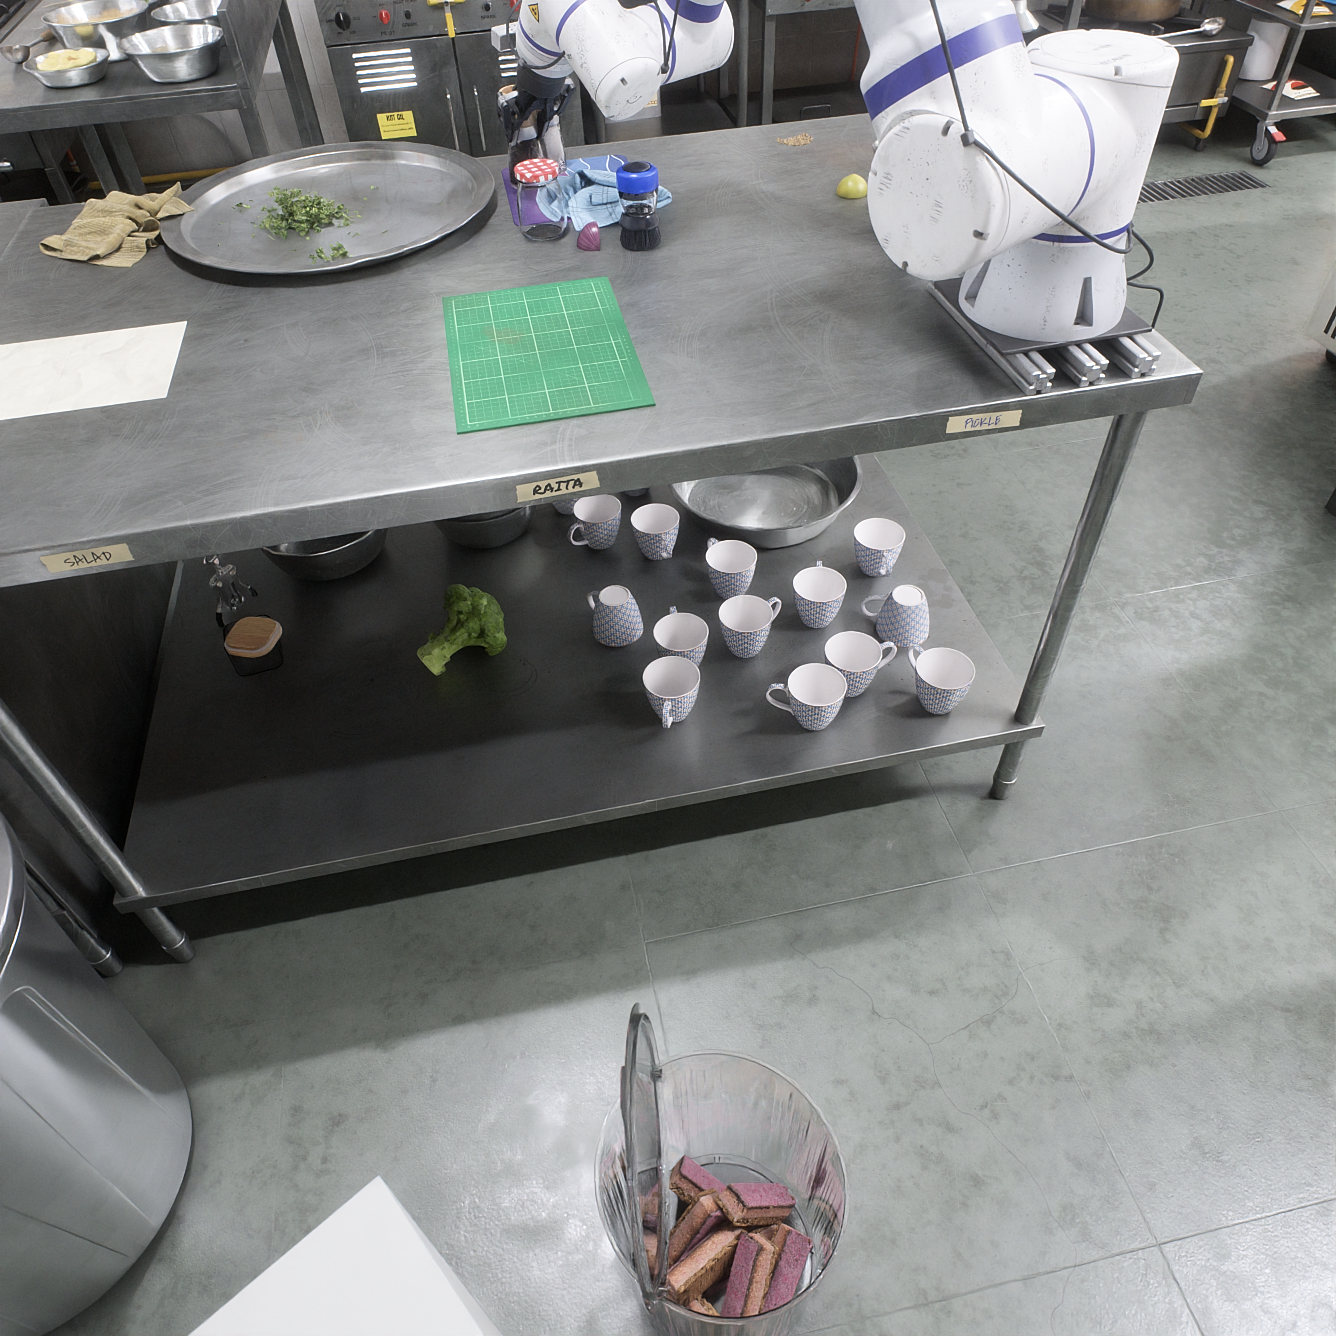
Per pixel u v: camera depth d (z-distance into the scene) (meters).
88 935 1.593
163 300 1.442
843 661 1.787
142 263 1.535
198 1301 1.341
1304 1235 1.345
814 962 1.649
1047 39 1.079
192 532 1.070
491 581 2.020
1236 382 2.838
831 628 1.886
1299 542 2.342
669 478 1.148
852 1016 1.582
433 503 1.106
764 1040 1.560
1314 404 2.744
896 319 1.316
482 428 1.165
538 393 1.215
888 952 1.656
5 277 1.518
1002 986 1.607
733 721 1.733
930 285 1.356
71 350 1.345
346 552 1.950
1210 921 1.672
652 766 1.671
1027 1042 1.542
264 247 1.554
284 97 3.833
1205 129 3.943
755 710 1.749
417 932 1.716
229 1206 1.422
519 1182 1.430
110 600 1.856
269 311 1.404
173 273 1.505
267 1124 1.500
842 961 1.648
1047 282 1.154
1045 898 1.715
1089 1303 1.300
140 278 1.497
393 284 1.449
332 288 1.447
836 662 1.782
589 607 1.953
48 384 1.283
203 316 1.401
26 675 1.512
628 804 1.618
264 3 2.794
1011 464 2.603
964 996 1.598
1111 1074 1.503
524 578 2.022
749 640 1.781
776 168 1.707
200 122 3.835
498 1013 1.608
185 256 1.484
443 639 1.806
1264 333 3.024
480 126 3.311
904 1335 1.283
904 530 2.082
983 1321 1.291
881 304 1.347
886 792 1.884
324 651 1.896
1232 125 4.257
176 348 1.337
